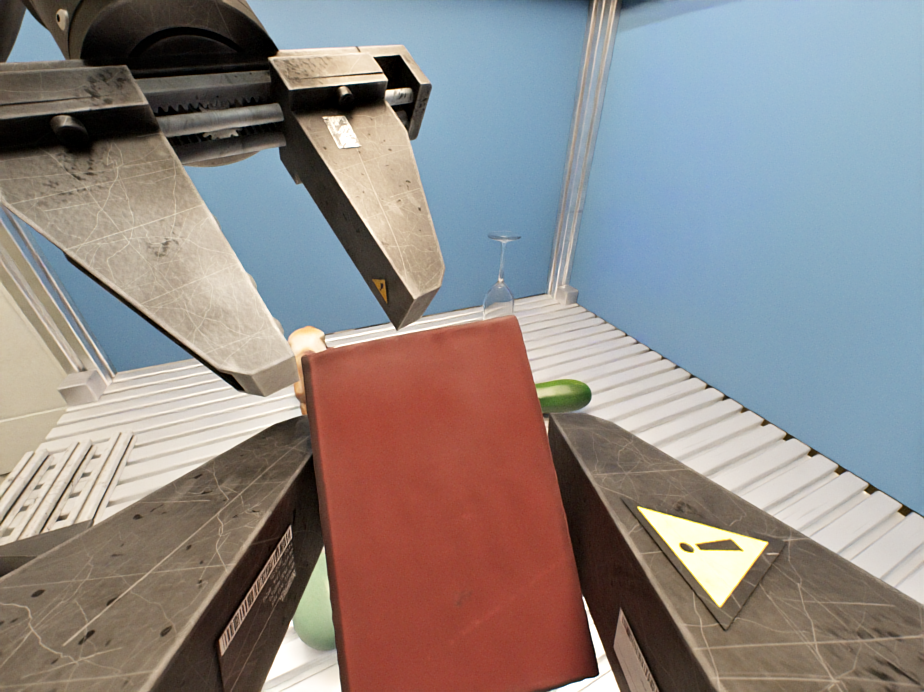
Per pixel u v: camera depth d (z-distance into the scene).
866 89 0.378
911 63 0.348
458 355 0.077
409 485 0.072
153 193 0.085
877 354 0.409
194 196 0.088
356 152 0.111
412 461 0.073
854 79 0.384
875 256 0.396
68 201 0.078
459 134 0.648
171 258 0.081
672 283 0.628
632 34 0.605
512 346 0.078
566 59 0.658
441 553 0.070
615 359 0.672
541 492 0.074
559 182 0.779
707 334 0.588
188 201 0.087
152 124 0.090
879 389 0.414
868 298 0.407
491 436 0.075
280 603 0.061
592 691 0.275
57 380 1.283
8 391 1.239
